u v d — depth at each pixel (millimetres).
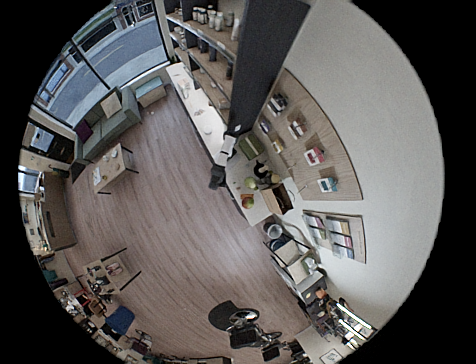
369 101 223
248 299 1768
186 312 1598
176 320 1514
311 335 1235
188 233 1882
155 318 1443
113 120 1578
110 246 1650
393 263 186
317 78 376
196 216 1932
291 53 386
